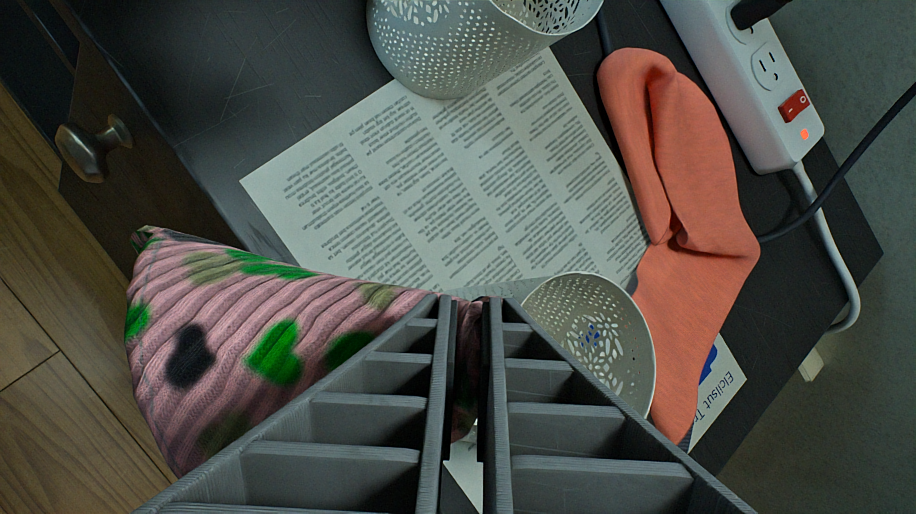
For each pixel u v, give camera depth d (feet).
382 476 0.276
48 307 2.561
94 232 2.284
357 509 0.285
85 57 1.218
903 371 2.339
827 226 1.824
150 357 0.452
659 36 1.678
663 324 1.555
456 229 1.377
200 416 0.445
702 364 1.618
